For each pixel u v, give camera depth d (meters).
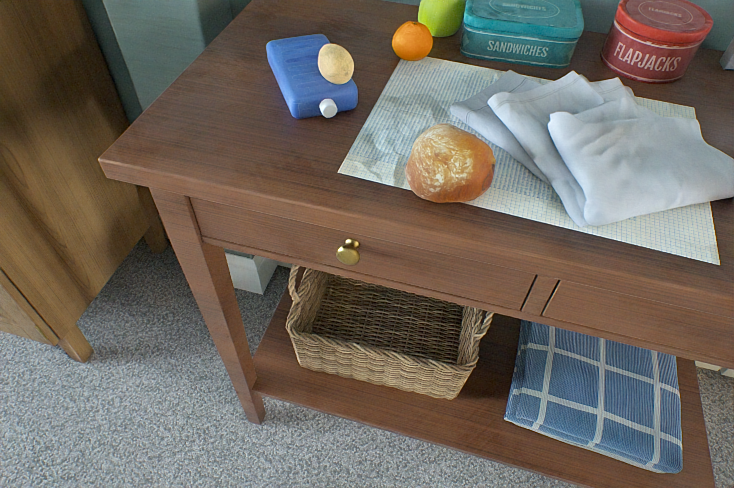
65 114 1.115
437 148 0.547
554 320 0.656
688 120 0.630
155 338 1.441
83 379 1.355
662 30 0.694
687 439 1.090
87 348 1.381
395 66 0.764
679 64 0.728
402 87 0.727
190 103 0.689
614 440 0.993
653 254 0.533
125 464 1.217
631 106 0.649
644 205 0.547
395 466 1.229
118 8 0.960
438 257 0.627
